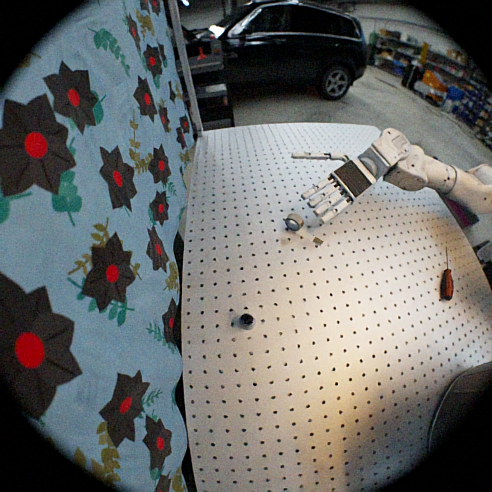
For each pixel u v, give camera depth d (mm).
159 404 186
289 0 1348
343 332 274
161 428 157
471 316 236
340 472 141
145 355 179
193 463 167
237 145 576
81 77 112
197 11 9866
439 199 419
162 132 322
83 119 130
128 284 191
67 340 90
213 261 361
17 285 65
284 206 425
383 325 270
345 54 1972
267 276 339
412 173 323
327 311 296
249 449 183
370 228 380
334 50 1908
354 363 244
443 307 264
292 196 440
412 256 334
